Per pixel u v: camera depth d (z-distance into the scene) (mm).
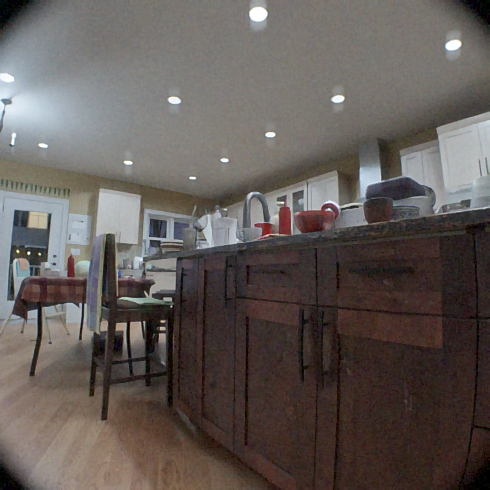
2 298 4243
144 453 1152
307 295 812
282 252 903
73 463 1019
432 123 3293
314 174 4889
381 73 2500
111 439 1240
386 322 629
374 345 653
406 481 548
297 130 3650
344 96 2891
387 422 606
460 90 2606
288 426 834
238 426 1006
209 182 5730
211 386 1178
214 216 1892
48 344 2929
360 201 3782
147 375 1598
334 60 2378
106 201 5137
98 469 1006
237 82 2726
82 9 1783
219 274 1194
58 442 1155
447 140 2745
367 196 912
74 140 3866
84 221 5152
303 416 784
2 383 1728
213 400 1159
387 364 624
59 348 2804
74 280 2054
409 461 553
